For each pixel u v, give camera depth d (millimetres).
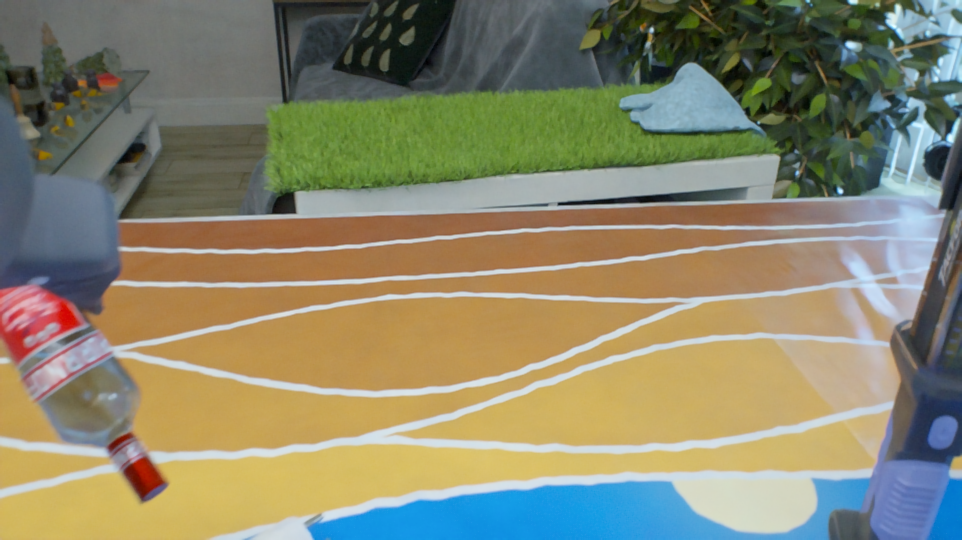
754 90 1535
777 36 1555
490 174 1216
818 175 1522
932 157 1933
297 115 1403
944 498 597
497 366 742
